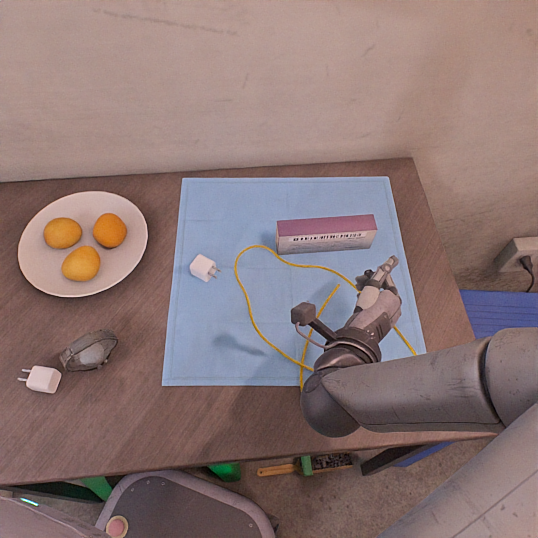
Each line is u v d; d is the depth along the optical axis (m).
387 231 0.797
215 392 0.652
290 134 0.810
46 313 0.710
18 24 0.596
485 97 0.780
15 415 0.632
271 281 0.744
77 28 0.609
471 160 0.919
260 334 0.692
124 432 0.623
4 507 0.278
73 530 0.303
